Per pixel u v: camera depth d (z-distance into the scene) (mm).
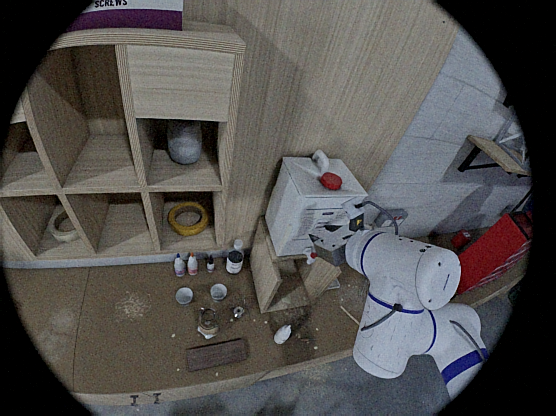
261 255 884
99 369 667
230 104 364
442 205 1225
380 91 620
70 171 426
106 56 418
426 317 381
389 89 621
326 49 511
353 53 529
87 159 459
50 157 352
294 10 439
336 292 1055
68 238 541
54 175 370
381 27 493
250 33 456
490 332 1989
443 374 355
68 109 406
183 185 460
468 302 1139
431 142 840
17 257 743
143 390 660
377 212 1107
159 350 756
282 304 955
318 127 665
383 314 374
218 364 751
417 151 859
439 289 322
